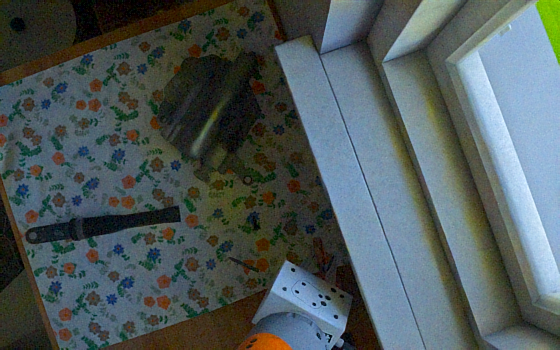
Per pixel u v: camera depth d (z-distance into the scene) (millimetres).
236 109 858
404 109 624
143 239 914
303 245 914
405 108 624
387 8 528
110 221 879
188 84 886
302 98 651
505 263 607
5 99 926
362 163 648
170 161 920
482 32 472
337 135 649
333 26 559
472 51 521
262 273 907
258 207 917
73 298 909
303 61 654
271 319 617
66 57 930
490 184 572
